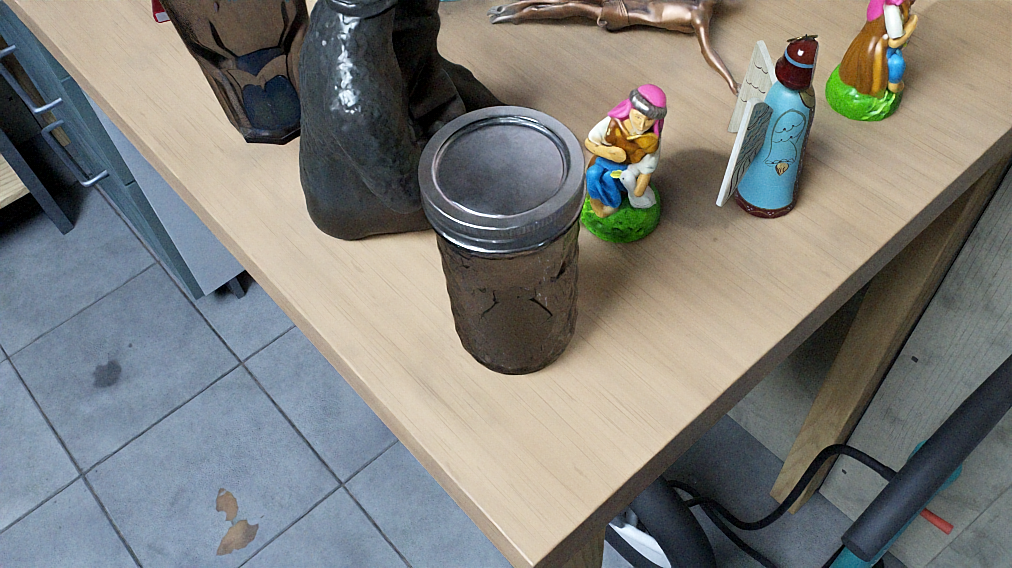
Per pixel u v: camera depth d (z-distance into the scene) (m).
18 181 1.604
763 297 0.487
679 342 0.474
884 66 0.526
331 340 0.488
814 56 0.432
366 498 1.365
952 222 0.751
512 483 0.434
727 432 1.391
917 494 0.739
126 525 1.365
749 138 0.464
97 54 0.641
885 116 0.556
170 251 1.416
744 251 0.505
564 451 0.442
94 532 1.361
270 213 0.544
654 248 0.510
